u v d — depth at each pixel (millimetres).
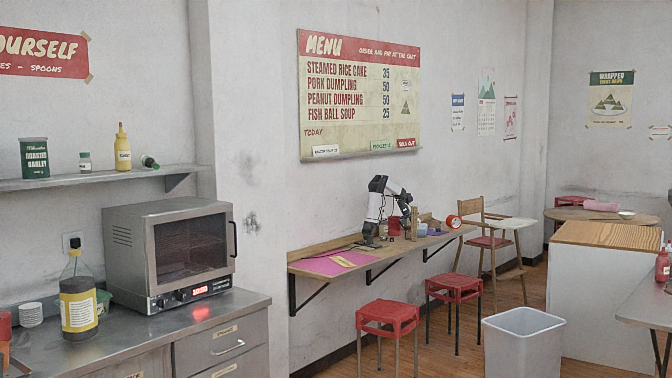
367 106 3657
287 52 3083
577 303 3597
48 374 1693
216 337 2161
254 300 2322
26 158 1966
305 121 3213
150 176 2256
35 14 2082
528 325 3193
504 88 5318
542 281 5309
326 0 3295
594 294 3538
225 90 2589
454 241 4786
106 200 2345
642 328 3423
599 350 3566
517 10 5397
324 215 3436
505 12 5195
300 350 3364
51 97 2146
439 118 4423
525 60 5631
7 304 2087
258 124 2762
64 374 1709
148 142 2473
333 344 3607
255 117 2743
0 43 2000
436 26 4274
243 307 2244
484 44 4920
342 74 3435
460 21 4556
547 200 6396
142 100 2435
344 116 3482
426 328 3892
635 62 5672
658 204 5683
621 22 5713
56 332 2018
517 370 2842
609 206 4789
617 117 5831
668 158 5581
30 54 2077
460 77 4634
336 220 3530
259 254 2837
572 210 4891
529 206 5774
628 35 5686
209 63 2523
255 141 2755
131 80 2389
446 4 4362
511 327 3153
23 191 2096
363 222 3753
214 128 2559
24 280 2125
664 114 5561
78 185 2251
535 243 5864
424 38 4157
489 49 5004
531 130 5671
